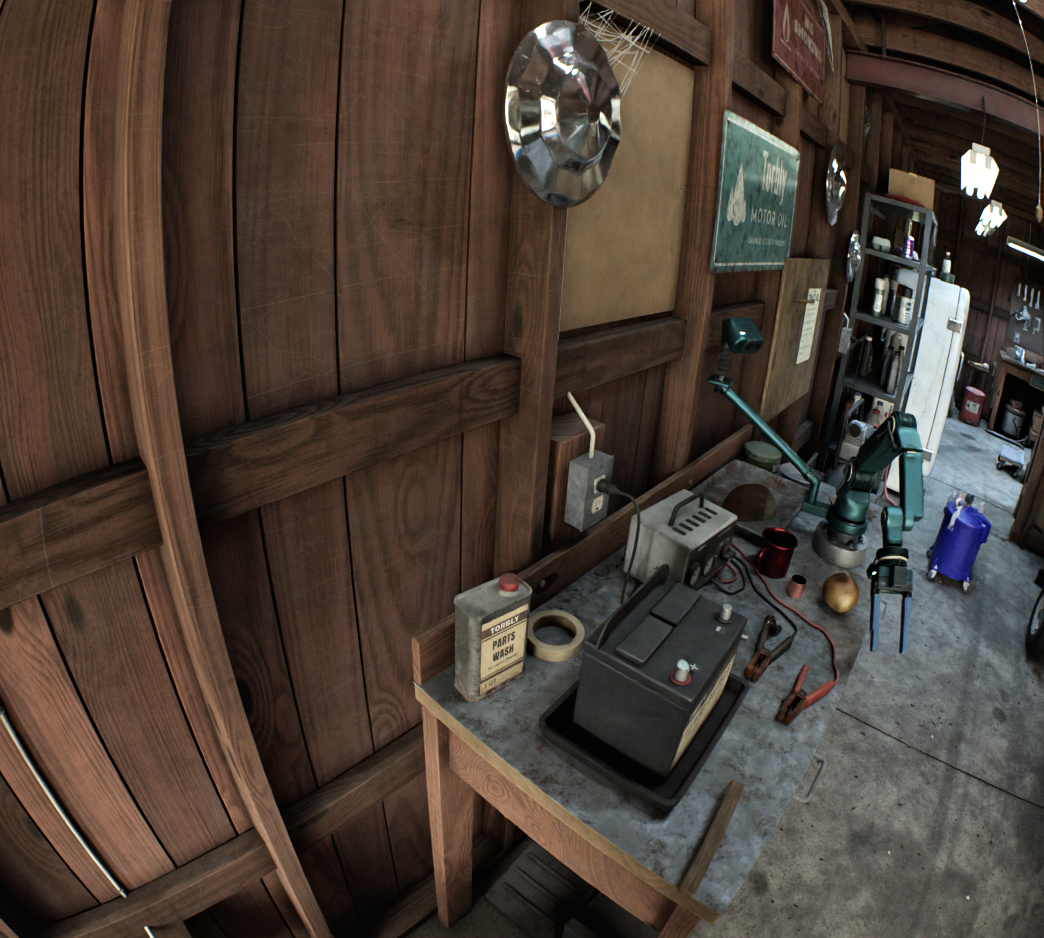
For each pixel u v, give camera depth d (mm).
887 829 1470
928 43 1818
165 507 543
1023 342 5102
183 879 734
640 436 1475
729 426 1975
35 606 512
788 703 877
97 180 450
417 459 928
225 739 704
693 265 1330
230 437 639
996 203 2815
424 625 1065
